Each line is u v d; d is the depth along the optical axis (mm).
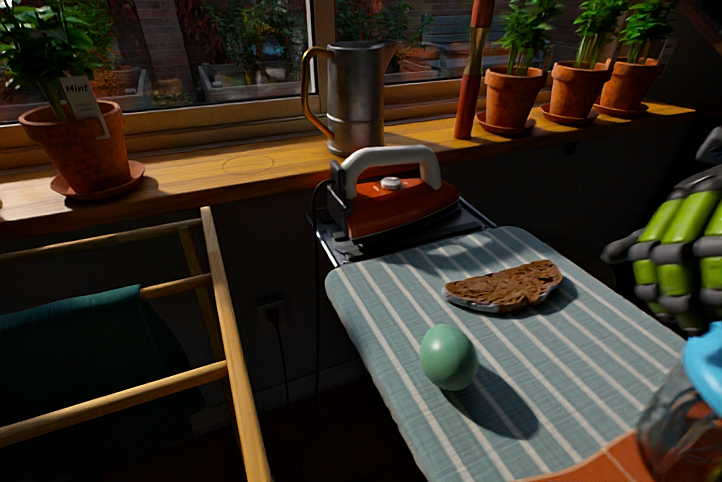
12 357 416
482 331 465
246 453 289
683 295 225
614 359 431
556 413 377
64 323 420
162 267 893
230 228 905
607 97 983
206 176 671
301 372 1318
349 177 584
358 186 641
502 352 439
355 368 1406
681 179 1519
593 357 434
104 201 594
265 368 1233
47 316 415
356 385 1423
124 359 486
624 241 270
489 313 490
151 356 497
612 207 1499
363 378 1448
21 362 424
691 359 281
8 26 488
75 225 582
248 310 1069
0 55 485
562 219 1412
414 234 668
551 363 427
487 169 1122
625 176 1415
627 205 1533
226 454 1214
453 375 362
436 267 569
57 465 549
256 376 1238
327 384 1394
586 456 343
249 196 667
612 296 518
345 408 1346
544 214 1352
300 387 1341
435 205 668
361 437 1261
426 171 643
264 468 280
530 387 401
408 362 427
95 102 527
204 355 1099
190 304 982
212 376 359
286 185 682
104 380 482
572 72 855
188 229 575
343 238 653
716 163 354
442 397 391
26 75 497
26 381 434
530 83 781
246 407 320
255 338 1140
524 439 356
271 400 1318
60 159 553
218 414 1249
